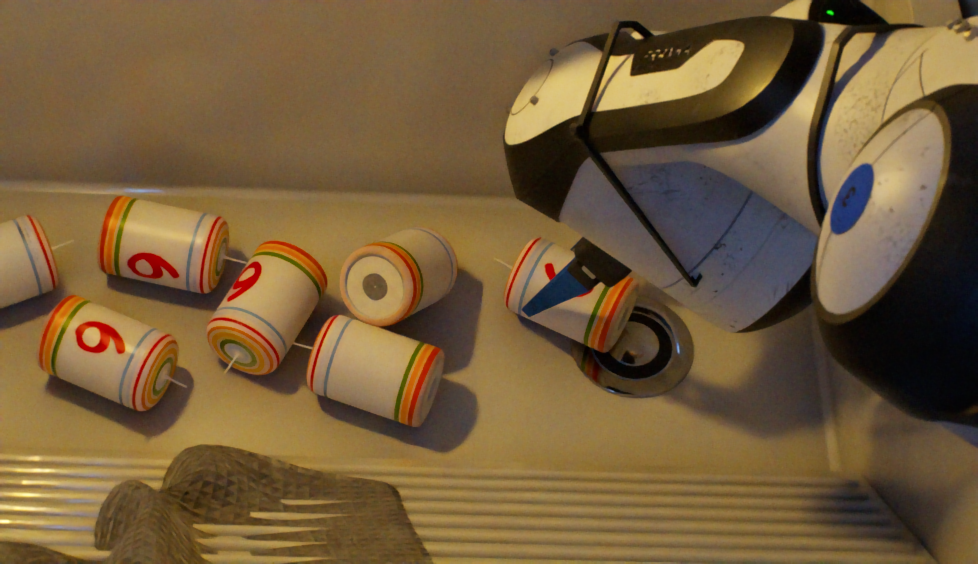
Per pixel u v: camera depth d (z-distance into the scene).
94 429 1.182
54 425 1.182
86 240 1.271
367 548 0.955
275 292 1.191
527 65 1.201
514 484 1.079
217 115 1.240
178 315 1.239
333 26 1.172
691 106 0.787
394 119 1.244
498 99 1.228
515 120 0.932
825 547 0.995
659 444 1.202
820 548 0.995
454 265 1.234
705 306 0.944
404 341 1.178
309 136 1.257
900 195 0.534
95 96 1.224
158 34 1.177
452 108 1.235
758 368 1.242
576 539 0.988
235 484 1.014
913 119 0.553
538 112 0.913
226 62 1.198
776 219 0.917
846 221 0.551
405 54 1.193
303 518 1.004
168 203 1.294
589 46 0.922
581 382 1.227
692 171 0.907
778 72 0.748
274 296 1.190
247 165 1.282
